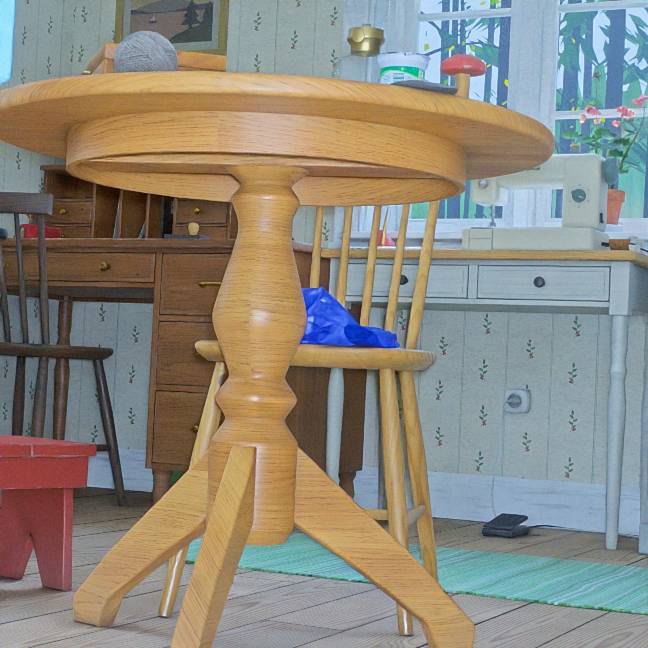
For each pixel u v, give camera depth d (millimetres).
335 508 2104
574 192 3854
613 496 3678
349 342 2318
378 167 2020
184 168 2120
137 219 4711
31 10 4752
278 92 1702
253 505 2015
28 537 2670
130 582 2217
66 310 4841
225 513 1924
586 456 4148
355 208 4474
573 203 3880
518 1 4442
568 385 4180
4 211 3882
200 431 2418
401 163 1882
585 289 3728
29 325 4788
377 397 4428
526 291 3793
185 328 4029
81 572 2842
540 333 4223
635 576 3126
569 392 4178
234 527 1912
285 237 2072
